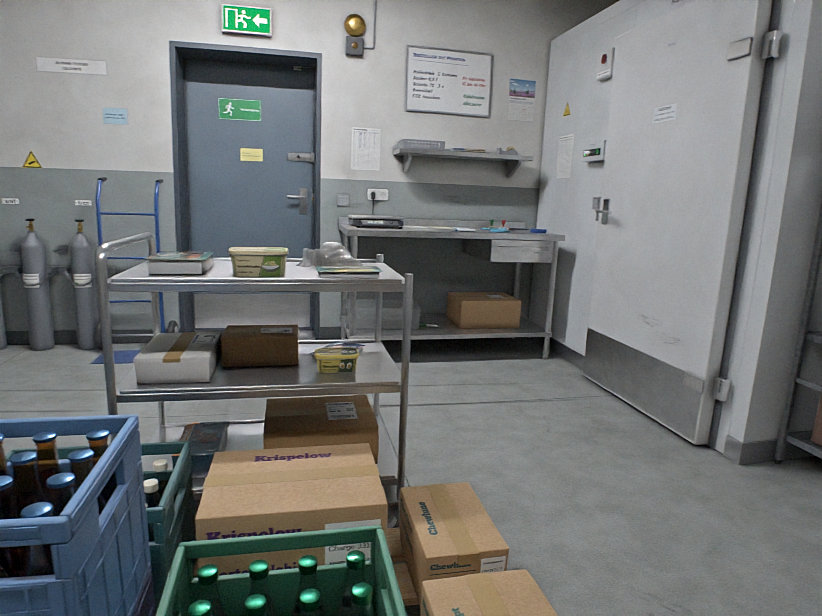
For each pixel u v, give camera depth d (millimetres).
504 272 4213
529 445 2378
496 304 3684
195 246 3954
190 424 1810
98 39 3294
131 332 3686
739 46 2111
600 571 1559
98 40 3295
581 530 1759
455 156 3769
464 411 2739
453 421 2609
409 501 1361
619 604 1427
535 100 3990
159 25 3354
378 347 2006
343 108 3704
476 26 3788
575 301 3612
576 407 2848
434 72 3775
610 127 3036
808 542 1714
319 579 957
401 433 1617
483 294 3914
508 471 2139
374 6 3606
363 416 1808
